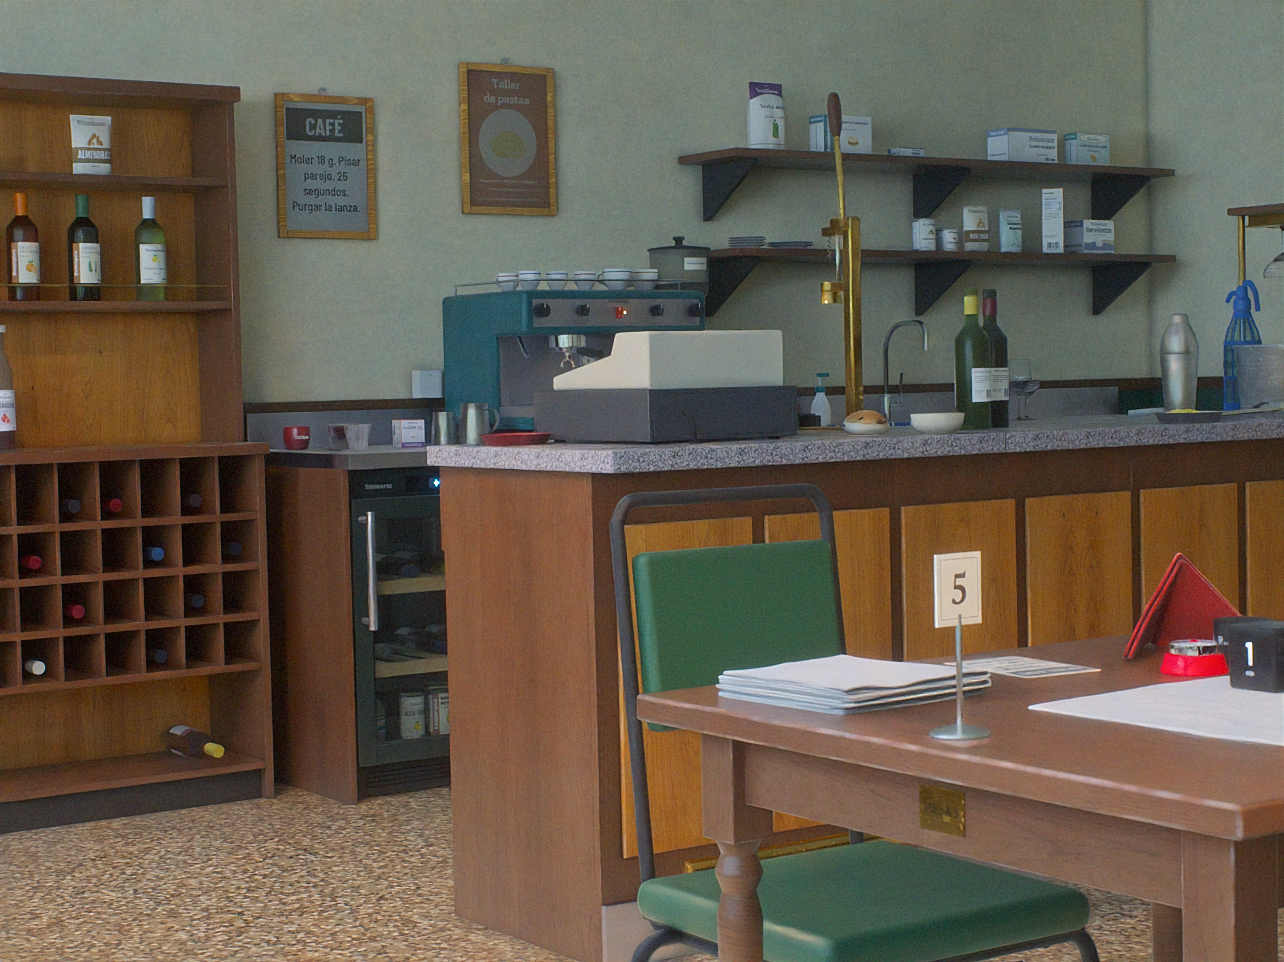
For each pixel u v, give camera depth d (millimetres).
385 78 6347
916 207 7475
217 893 4733
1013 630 4602
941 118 7561
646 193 6872
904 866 2753
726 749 2274
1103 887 1873
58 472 5728
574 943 4123
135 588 5612
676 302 6319
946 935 2487
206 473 5742
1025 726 2055
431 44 6429
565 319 6107
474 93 6505
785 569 2878
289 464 5893
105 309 5663
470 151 6503
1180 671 2358
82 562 5614
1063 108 7890
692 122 6966
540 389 6260
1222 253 7882
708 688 2350
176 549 5655
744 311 7099
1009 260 7409
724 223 7046
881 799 2104
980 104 7662
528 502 4190
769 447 4115
